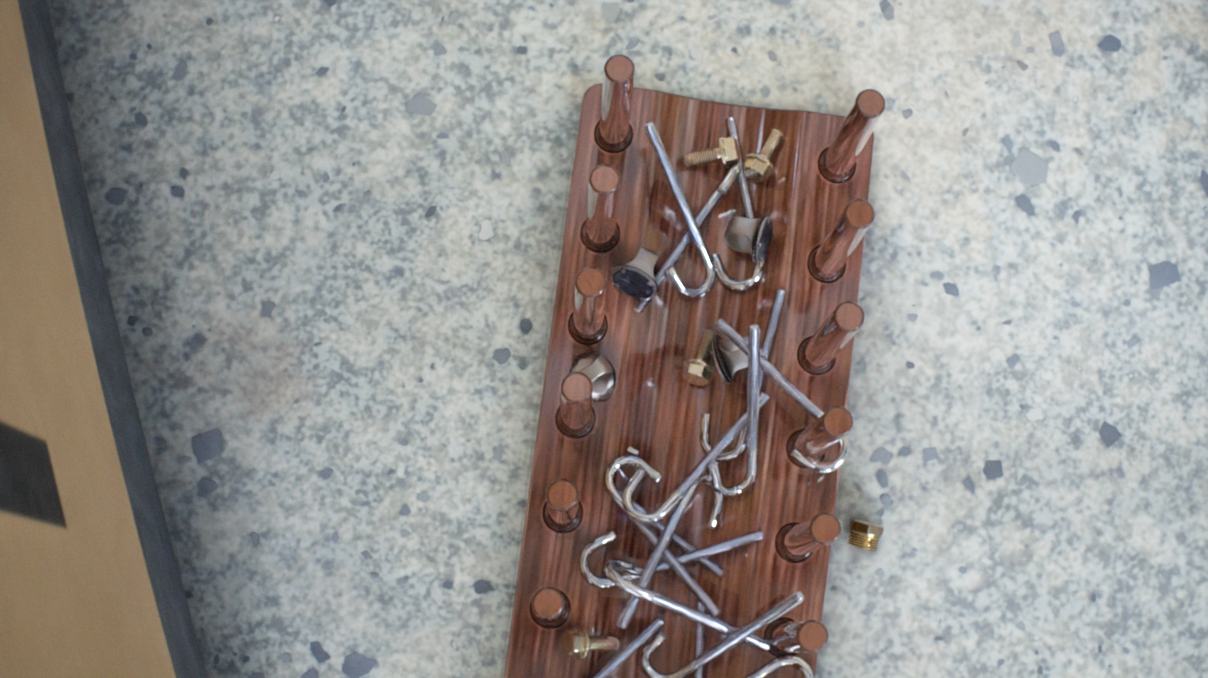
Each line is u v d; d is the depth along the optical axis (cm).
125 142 99.5
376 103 100.1
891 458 97.3
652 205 97.5
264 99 100.0
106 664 70.0
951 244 99.4
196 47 100.5
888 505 96.8
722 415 96.4
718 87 100.7
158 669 78.4
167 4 100.9
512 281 98.5
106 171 99.2
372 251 98.7
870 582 96.1
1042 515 96.9
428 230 98.9
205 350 97.5
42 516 67.2
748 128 99.2
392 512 96.2
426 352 97.8
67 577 68.2
